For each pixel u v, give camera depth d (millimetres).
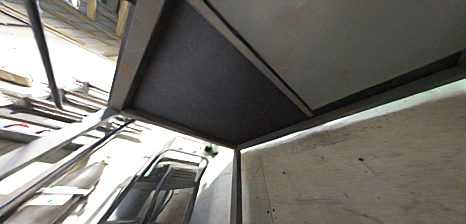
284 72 195
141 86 346
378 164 317
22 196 227
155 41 237
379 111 397
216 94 369
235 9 131
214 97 380
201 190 763
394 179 282
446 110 301
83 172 726
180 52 266
